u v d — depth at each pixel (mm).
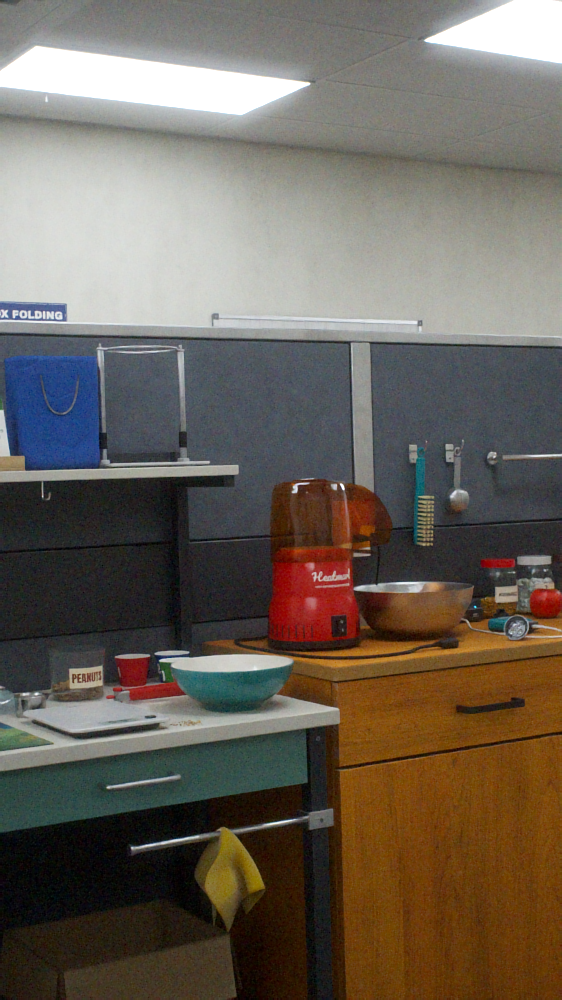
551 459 3276
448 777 2590
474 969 2622
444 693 2584
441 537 3181
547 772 2712
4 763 2089
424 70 5642
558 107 6299
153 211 6525
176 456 2795
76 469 2547
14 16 4790
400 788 2534
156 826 2823
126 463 2574
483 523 3249
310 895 2406
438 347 3178
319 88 5867
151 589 2812
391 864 2525
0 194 6148
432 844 2572
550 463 3349
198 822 2871
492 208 7550
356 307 7105
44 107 6046
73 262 6324
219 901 2264
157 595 2819
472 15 4947
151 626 2828
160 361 2823
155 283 6532
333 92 5936
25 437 2495
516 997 2674
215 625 2890
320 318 6970
